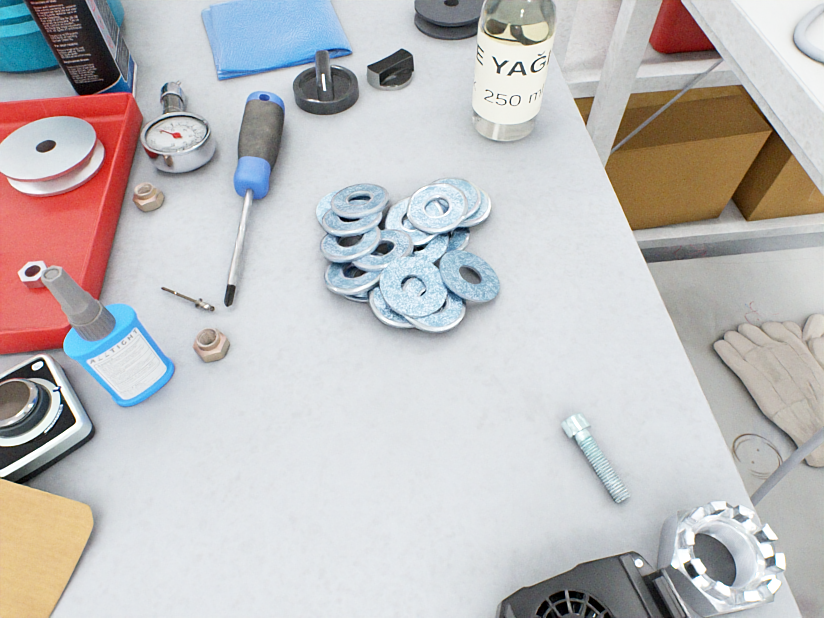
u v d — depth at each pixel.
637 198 1.186
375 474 0.320
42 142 0.454
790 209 1.268
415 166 0.463
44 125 0.464
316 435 0.334
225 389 0.352
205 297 0.392
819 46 0.429
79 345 0.296
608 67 0.773
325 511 0.309
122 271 0.405
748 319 1.042
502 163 0.464
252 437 0.334
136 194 0.429
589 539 0.299
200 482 0.319
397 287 0.367
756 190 1.239
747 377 0.959
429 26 0.569
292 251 0.414
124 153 0.452
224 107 0.510
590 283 0.394
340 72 0.521
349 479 0.319
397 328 0.375
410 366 0.359
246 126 0.448
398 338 0.371
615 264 0.403
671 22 0.895
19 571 0.290
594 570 0.270
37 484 0.320
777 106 0.428
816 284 1.084
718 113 1.125
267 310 0.385
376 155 0.471
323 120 0.498
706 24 0.561
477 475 0.319
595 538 0.300
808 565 0.807
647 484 0.315
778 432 0.919
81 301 0.279
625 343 0.366
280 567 0.294
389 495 0.314
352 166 0.464
